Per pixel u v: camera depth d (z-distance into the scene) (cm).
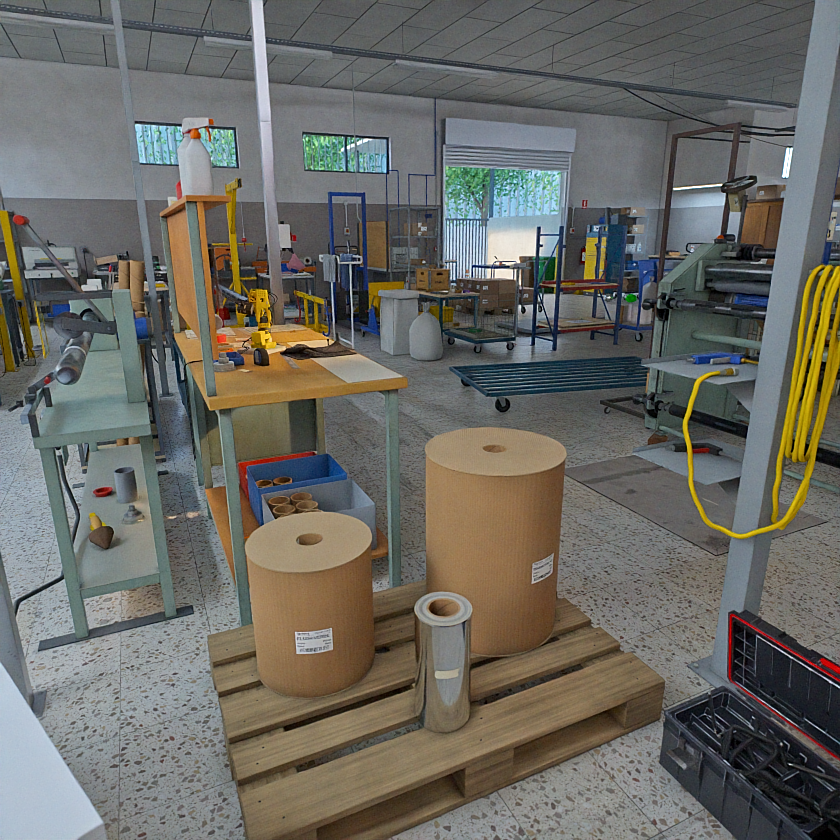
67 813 82.2
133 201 1059.3
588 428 457.6
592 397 544.8
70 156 1004.8
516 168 1343.6
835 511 318.7
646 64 999.1
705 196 1425.7
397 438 230.0
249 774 147.8
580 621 205.5
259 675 180.5
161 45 886.7
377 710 167.5
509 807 154.8
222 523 271.5
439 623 151.2
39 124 976.7
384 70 1026.4
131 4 730.3
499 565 179.5
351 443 427.4
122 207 1054.7
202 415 298.9
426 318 697.3
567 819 151.5
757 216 1317.1
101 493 290.4
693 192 1454.2
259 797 141.7
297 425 325.4
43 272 948.4
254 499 271.8
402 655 189.4
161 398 549.5
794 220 158.2
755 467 177.5
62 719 183.9
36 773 88.4
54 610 237.7
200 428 300.1
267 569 162.3
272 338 308.0
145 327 342.2
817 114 149.7
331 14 766.6
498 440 199.7
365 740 160.0
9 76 945.6
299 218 1184.6
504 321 968.7
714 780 150.2
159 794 159.0
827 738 147.2
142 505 282.2
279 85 1109.2
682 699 190.4
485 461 181.2
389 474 233.5
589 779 162.6
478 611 185.0
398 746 155.6
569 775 163.9
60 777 87.7
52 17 638.0
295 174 1160.5
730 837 146.8
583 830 148.7
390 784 144.8
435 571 192.5
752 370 184.7
